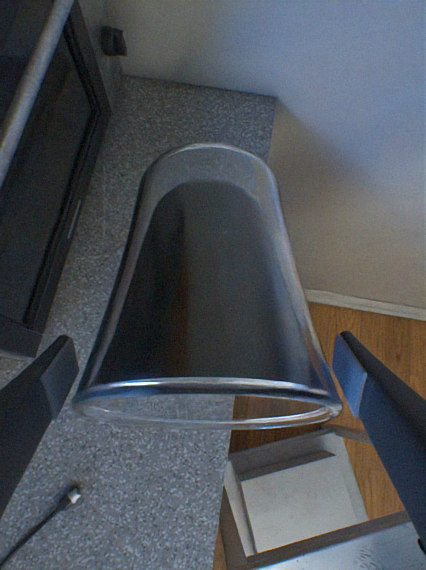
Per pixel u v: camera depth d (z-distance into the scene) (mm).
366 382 92
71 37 371
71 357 110
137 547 371
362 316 1388
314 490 981
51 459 393
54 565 364
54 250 412
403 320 1387
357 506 1062
